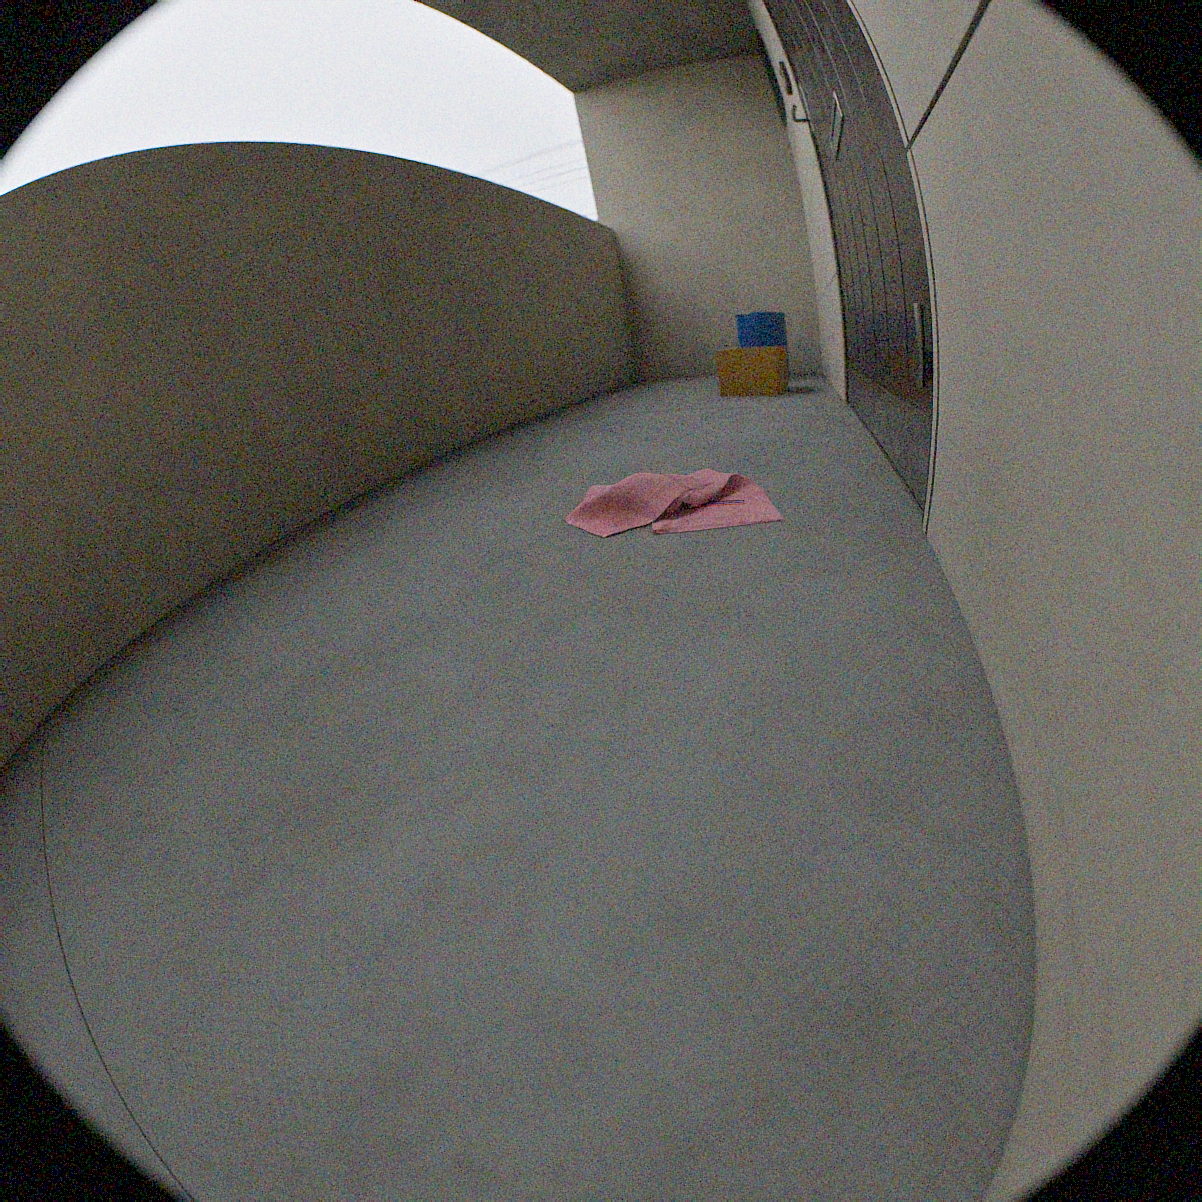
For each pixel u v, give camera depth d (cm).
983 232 16.8
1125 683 9.5
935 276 29.3
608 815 23.4
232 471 79.3
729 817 21.9
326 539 82.9
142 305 46.6
